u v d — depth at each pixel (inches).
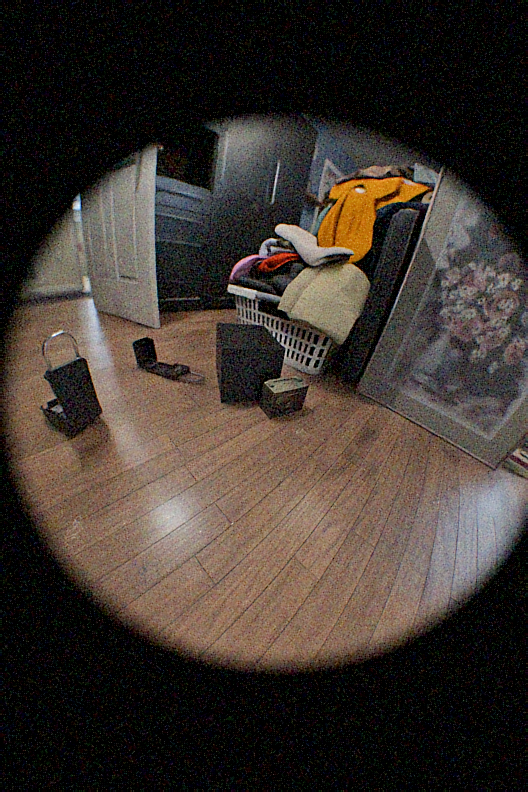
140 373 25.86
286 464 17.91
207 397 24.19
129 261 35.11
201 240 48.51
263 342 23.10
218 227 49.64
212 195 43.33
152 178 25.03
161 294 48.78
